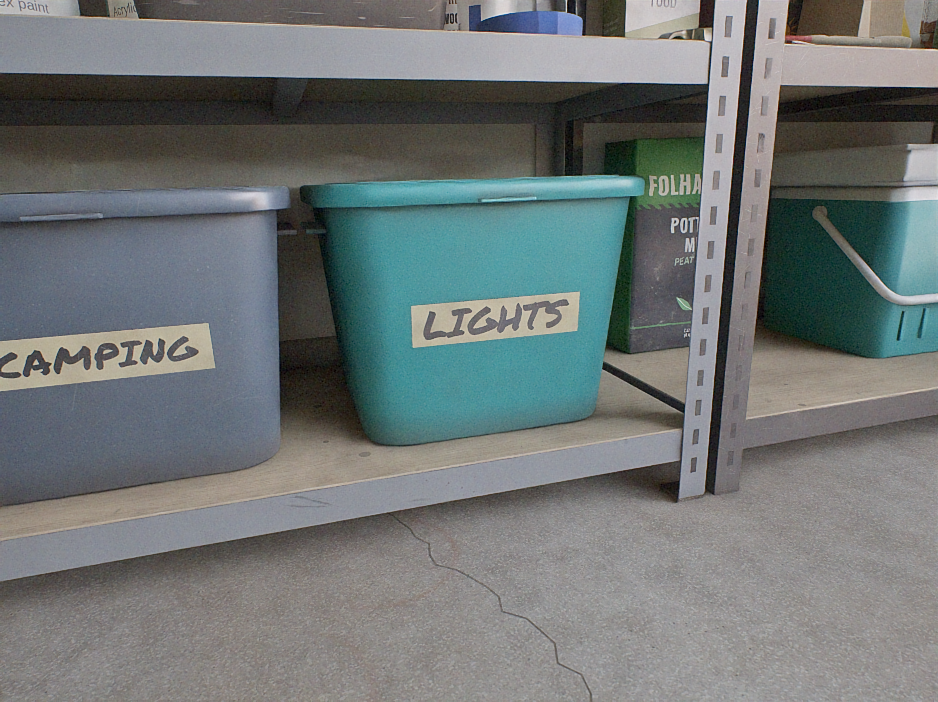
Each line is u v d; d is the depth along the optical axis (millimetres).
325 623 589
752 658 531
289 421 821
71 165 889
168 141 917
